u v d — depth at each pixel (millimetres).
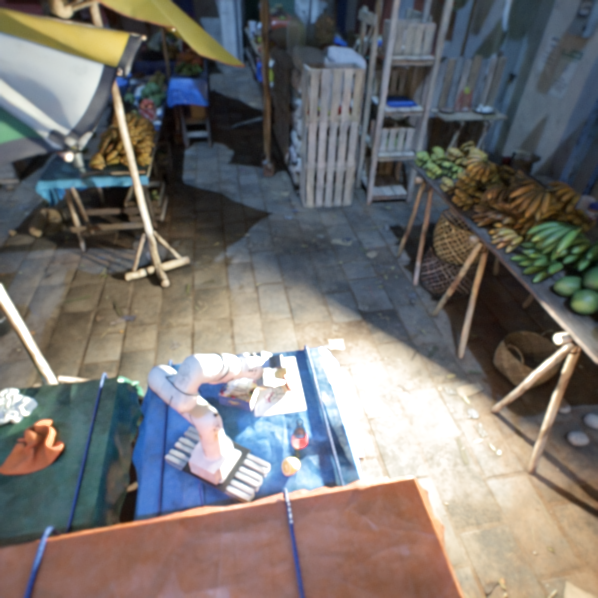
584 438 2496
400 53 3913
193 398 1138
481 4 5890
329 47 4440
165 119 6295
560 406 2678
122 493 1600
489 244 2502
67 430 1649
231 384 1723
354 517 983
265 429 1636
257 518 975
